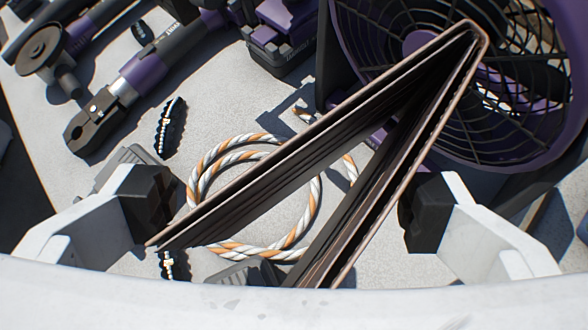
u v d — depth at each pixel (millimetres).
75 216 72
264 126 471
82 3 635
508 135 234
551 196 387
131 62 478
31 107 562
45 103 558
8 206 1353
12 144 1508
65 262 62
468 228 76
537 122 270
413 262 374
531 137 214
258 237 410
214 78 517
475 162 294
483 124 280
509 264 60
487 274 73
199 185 434
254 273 331
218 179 447
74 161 492
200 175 453
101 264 81
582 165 386
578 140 197
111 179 86
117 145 492
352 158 436
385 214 80
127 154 407
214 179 448
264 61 485
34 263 50
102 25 576
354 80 470
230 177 446
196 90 513
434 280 363
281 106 481
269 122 472
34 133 532
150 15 608
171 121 473
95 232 77
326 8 316
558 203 373
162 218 91
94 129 467
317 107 464
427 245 87
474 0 209
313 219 410
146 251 419
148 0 631
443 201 80
